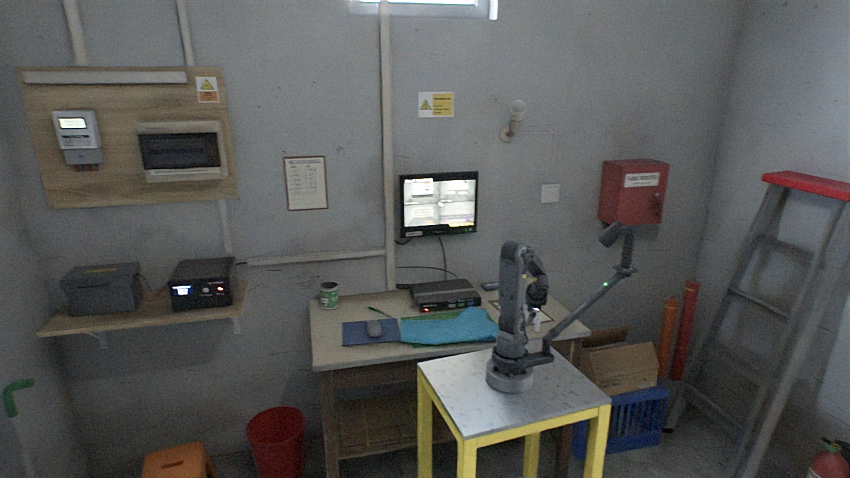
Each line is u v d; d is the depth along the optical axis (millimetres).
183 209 2016
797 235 2136
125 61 1818
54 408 2001
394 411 2299
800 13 2055
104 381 2156
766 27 2204
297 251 2175
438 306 2114
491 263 2410
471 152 2218
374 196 2178
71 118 1765
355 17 1945
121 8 1767
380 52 1987
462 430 1381
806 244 2101
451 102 2127
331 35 1945
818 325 2078
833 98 1954
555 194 2365
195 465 2028
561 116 2263
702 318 2688
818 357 2089
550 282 2519
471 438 1371
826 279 1886
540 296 1664
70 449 2103
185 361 2211
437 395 1534
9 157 1827
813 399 2124
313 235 2169
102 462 2266
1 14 1697
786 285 2202
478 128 2192
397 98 2074
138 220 1990
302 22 1909
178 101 1881
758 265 2330
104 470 2280
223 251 2103
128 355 2145
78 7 1724
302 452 2199
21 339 1813
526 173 2308
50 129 1816
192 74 1865
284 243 2151
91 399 2167
